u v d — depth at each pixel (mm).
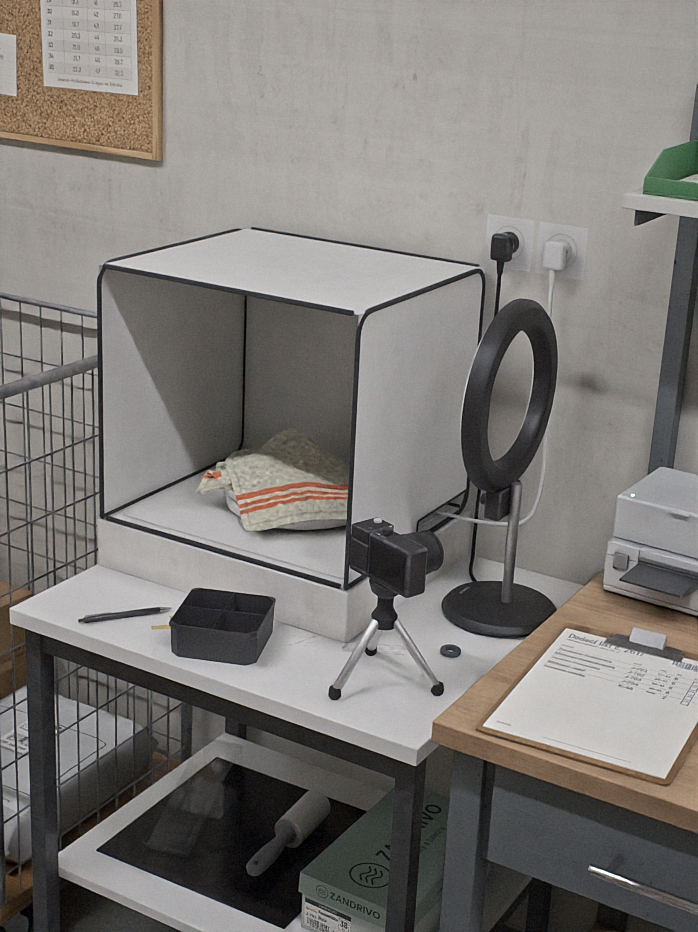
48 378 2227
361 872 2177
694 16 1987
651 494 1996
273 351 2477
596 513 2267
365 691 1952
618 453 2220
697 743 1650
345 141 2317
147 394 2293
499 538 2370
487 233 2233
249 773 2594
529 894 2468
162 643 2055
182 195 2510
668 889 1582
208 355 2415
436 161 2244
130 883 2288
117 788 2643
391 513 2136
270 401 2509
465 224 2248
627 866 1601
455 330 2191
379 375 2010
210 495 2361
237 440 2551
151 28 2434
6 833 2462
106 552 2275
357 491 2027
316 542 2200
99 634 2072
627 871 1603
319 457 2312
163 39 2442
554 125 2131
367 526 1928
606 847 1608
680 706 1719
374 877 2167
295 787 2558
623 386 2186
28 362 2806
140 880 2296
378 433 2046
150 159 2505
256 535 2215
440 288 2115
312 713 1892
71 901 2681
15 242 2739
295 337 2445
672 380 2106
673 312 2077
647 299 2130
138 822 2438
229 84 2400
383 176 2299
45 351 2775
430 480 2228
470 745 1651
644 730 1663
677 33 2005
